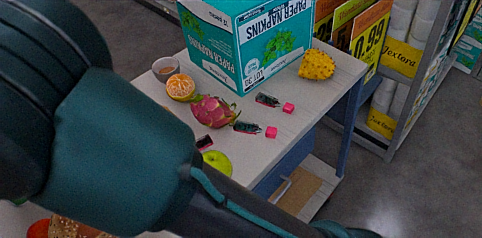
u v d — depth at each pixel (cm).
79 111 15.6
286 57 92.3
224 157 64.0
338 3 113.7
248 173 69.7
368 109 189.7
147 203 18.9
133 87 20.3
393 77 147.4
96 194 16.8
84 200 16.6
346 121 120.5
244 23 70.1
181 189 21.7
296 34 90.3
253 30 73.9
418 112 195.2
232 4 68.7
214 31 72.4
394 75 146.4
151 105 20.7
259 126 78.8
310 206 137.3
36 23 14.4
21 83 13.1
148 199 18.9
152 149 19.1
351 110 115.2
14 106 12.7
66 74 15.6
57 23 15.4
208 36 75.4
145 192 18.7
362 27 105.3
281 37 85.0
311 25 94.5
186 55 91.3
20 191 14.8
